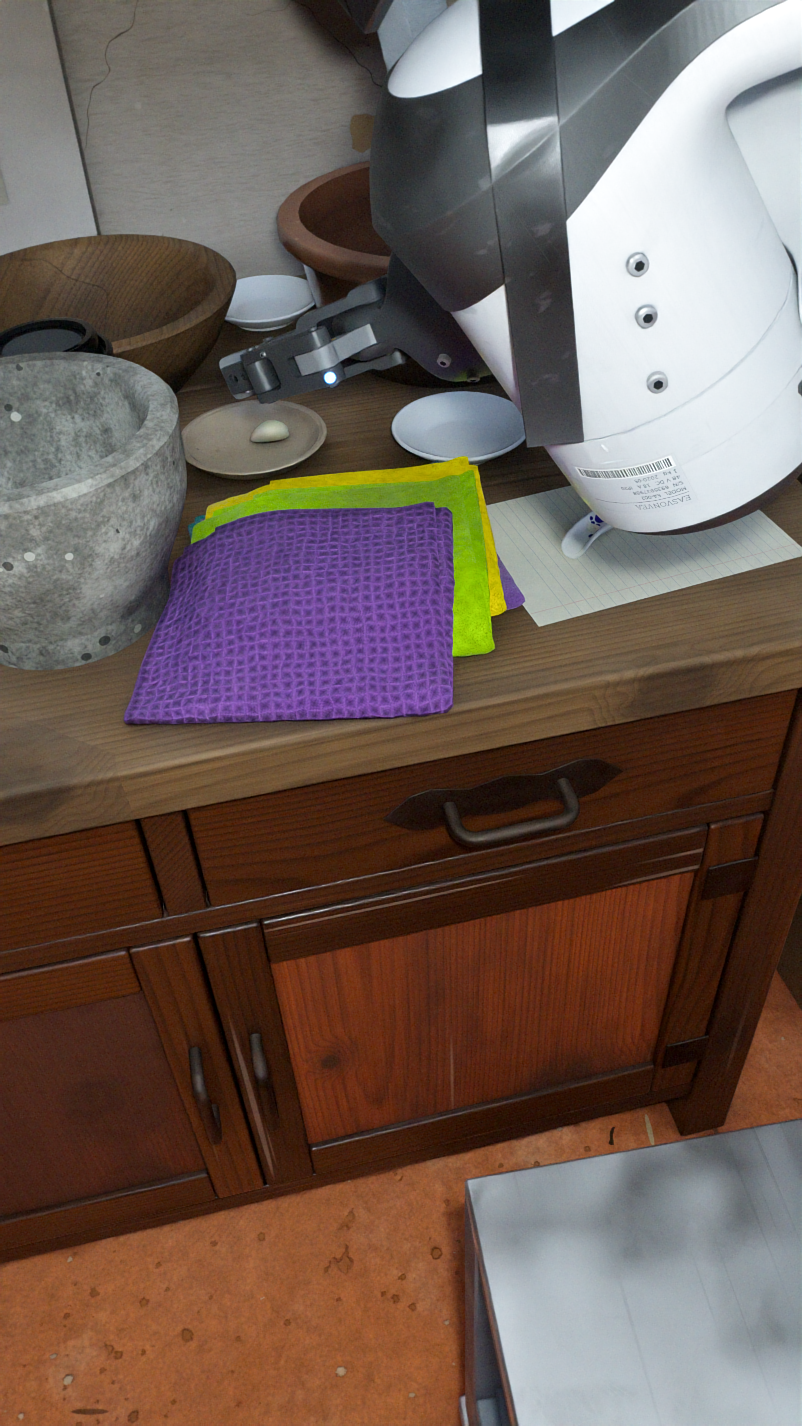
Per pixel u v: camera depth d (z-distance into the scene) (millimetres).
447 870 700
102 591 580
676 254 303
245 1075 801
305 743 573
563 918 772
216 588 622
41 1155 821
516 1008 837
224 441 778
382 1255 978
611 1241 526
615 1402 477
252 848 642
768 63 275
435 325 480
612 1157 556
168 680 593
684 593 644
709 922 808
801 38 269
